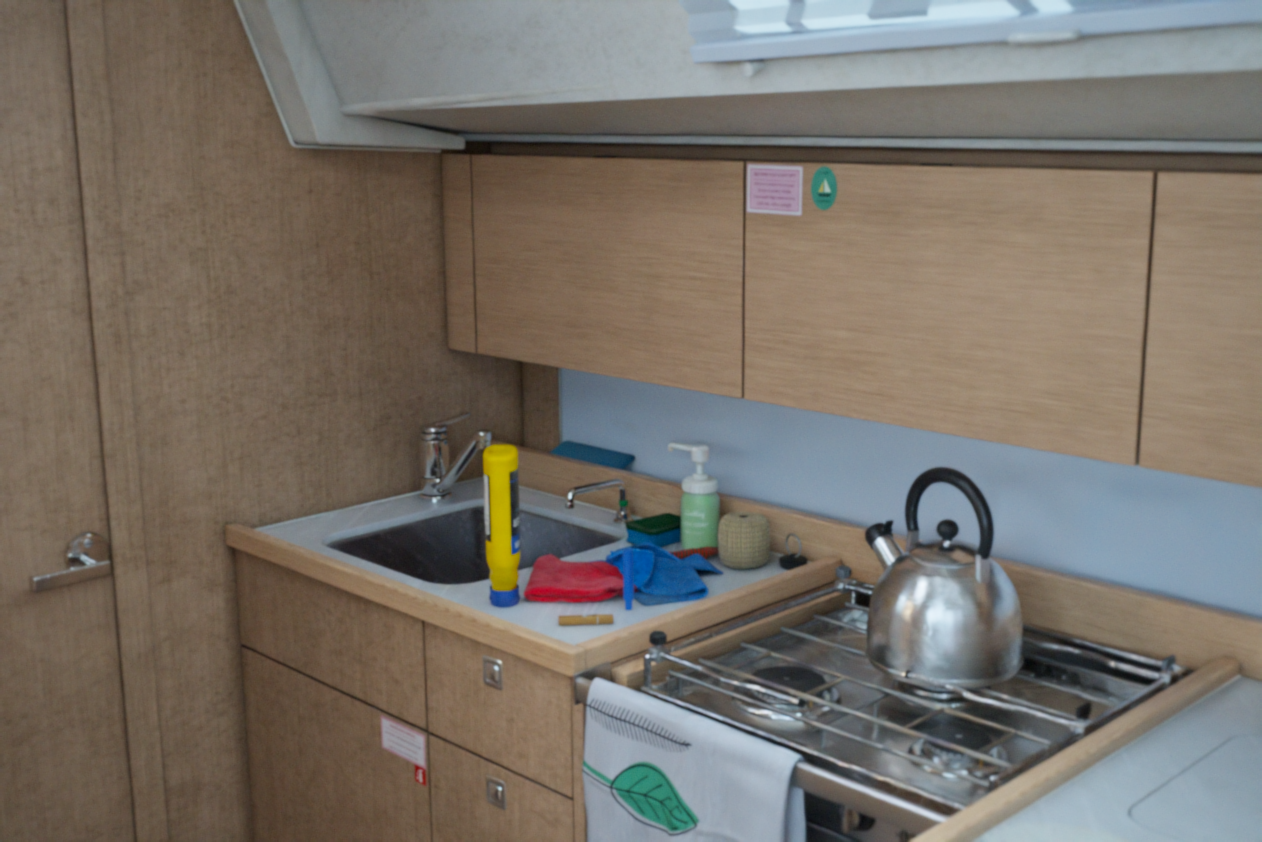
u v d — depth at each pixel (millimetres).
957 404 1893
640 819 1749
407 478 2612
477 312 2556
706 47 1665
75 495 2187
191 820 2402
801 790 1581
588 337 2366
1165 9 1265
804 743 1695
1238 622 1750
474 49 2009
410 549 2483
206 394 2313
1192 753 1548
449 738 2034
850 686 1861
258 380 2374
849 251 1977
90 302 2158
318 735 2284
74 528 2193
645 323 2270
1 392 2089
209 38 2232
